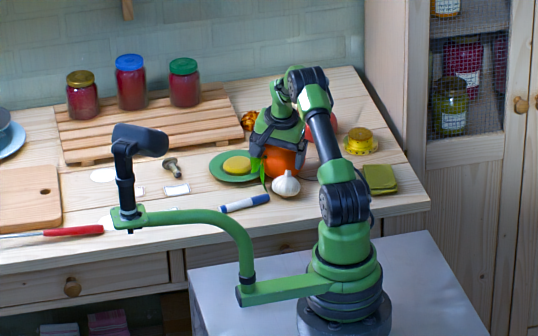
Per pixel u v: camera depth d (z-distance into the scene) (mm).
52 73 3239
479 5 3133
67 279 2823
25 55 3198
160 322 3688
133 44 3243
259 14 3276
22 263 2748
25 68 3215
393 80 3155
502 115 3301
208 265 2884
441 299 2659
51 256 2756
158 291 2892
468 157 3195
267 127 2786
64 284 2832
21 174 2977
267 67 3353
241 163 2976
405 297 2669
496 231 3337
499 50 3072
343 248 2455
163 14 3221
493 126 3259
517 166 3240
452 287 2690
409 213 2890
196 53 3294
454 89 3167
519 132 3190
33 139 3143
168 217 2363
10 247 2786
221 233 2813
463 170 3219
